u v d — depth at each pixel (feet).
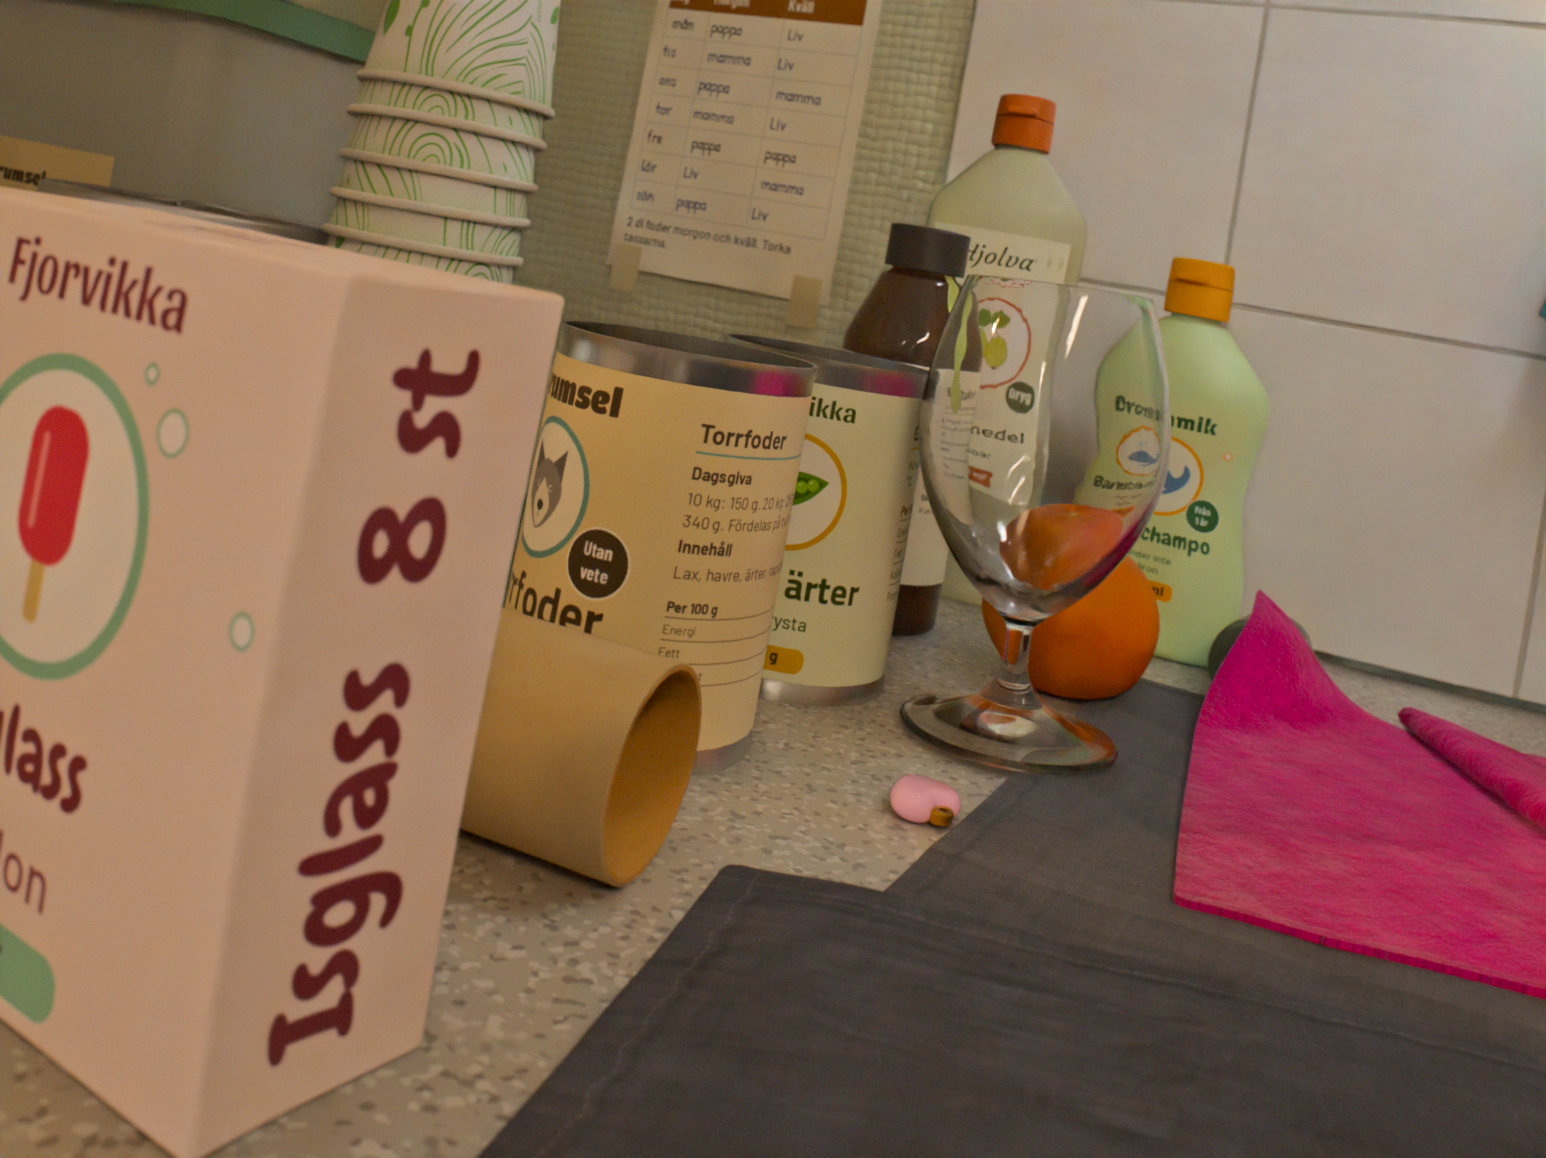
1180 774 1.346
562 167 2.735
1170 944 0.942
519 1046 0.694
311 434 0.576
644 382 1.133
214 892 0.561
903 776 1.147
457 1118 0.620
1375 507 2.011
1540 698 1.881
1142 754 1.387
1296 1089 0.742
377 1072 0.644
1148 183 2.220
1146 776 1.318
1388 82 2.095
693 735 0.993
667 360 1.131
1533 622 1.901
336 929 0.613
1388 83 2.095
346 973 0.621
